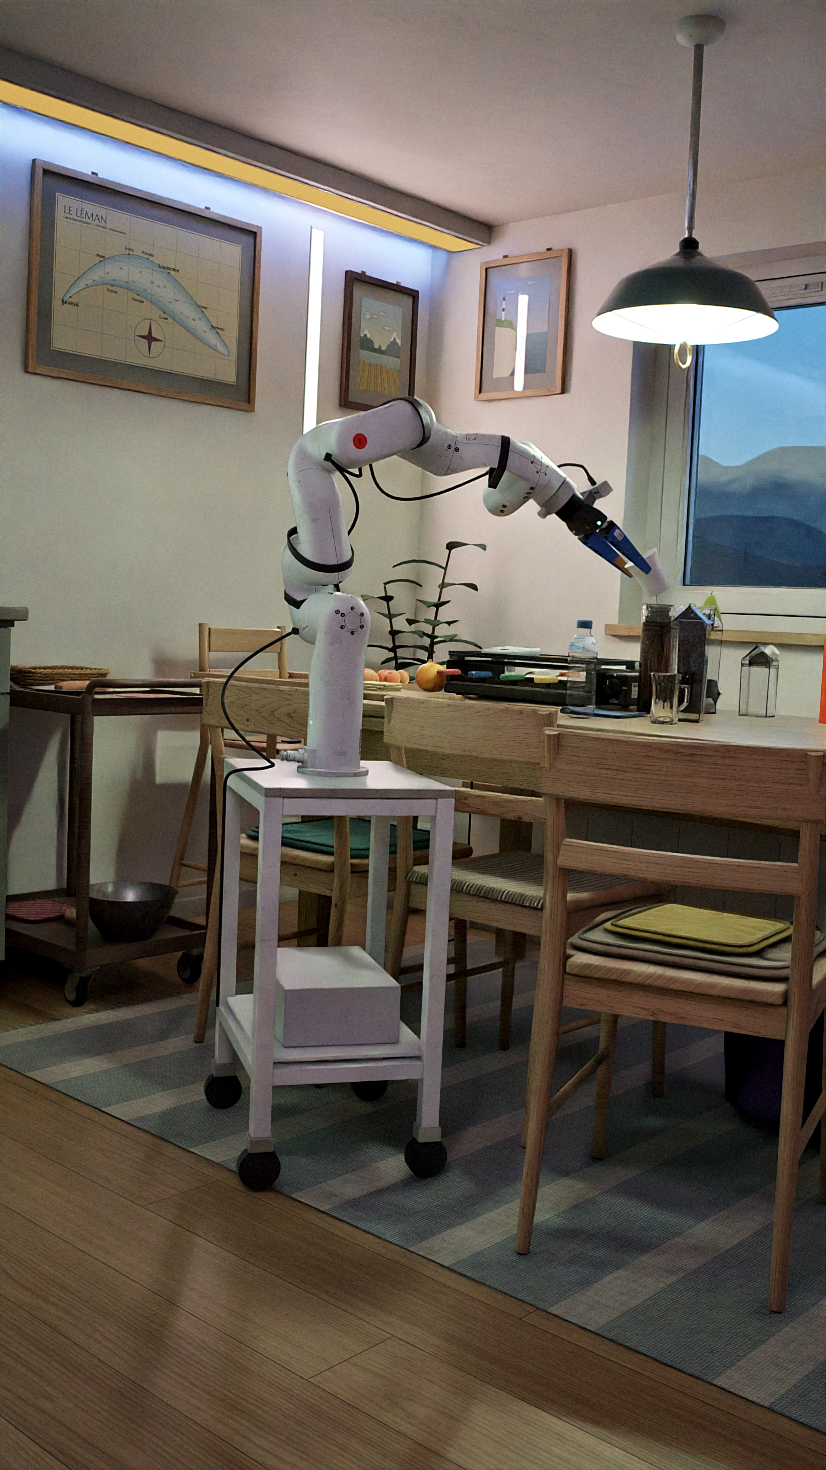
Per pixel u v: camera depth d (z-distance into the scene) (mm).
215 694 2933
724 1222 2233
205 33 3155
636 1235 2172
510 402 4623
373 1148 2485
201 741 3985
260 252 4233
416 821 4592
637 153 3845
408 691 3385
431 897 2319
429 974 2325
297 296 4391
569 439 4469
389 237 4669
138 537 4026
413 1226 2171
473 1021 3305
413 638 4941
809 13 2894
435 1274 2022
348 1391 1701
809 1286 2020
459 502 4784
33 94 3401
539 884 2685
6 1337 1783
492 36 3105
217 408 4196
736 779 1889
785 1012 1961
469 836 3947
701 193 4118
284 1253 2067
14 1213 2153
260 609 4398
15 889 3827
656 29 3021
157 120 3624
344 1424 1629
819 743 2598
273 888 2236
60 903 3766
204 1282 1963
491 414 4678
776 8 2880
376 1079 2318
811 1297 1986
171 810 4208
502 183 4177
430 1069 2342
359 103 3563
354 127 3746
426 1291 1969
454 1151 2489
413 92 3470
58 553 3832
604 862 2009
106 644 3978
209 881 3488
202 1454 1555
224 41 3197
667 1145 2561
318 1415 1645
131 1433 1587
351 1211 2216
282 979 2383
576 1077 2282
